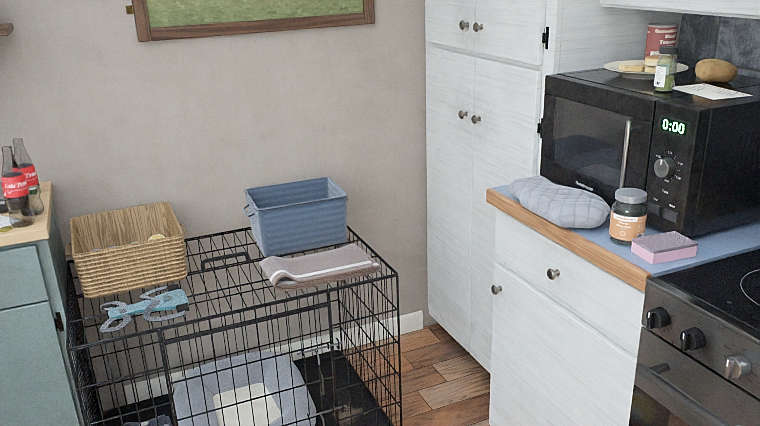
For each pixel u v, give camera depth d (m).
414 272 2.808
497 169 2.121
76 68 2.046
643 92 1.529
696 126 1.361
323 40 2.326
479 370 2.607
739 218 1.509
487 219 2.234
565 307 1.679
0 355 1.789
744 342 1.139
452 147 2.371
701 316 1.215
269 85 2.302
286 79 2.319
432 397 2.460
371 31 2.386
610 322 1.498
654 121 1.461
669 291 1.279
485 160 2.179
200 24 2.128
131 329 2.391
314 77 2.357
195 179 2.306
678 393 1.226
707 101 1.421
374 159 2.558
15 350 1.800
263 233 2.111
